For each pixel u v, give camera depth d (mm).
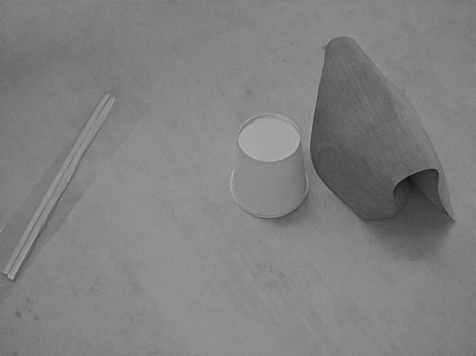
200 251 743
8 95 862
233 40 898
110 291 721
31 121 839
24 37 913
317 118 762
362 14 918
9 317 708
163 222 762
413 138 685
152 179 791
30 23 927
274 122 738
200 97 851
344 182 747
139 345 690
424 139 697
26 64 888
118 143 818
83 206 775
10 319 707
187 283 724
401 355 677
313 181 784
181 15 925
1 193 787
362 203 745
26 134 829
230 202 773
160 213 768
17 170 803
